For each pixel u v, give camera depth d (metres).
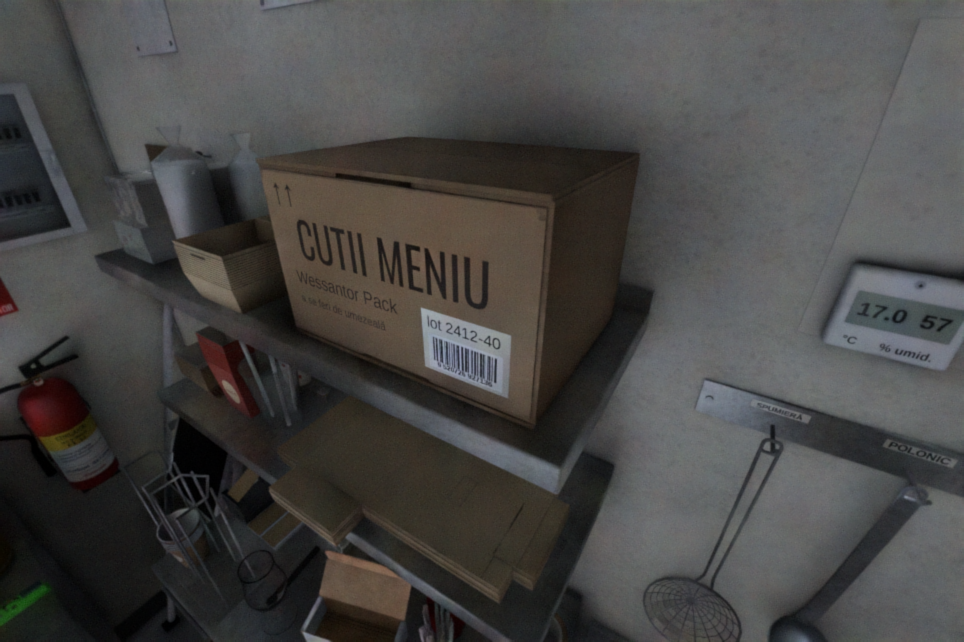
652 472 0.619
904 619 0.502
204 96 0.824
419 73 0.552
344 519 0.567
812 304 0.422
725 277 0.457
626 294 0.521
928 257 0.358
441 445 0.686
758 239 0.425
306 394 0.848
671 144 0.432
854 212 0.374
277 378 0.686
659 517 0.647
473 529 0.554
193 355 0.850
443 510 0.580
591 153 0.406
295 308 0.459
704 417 0.538
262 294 0.528
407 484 0.618
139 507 1.491
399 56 0.557
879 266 0.375
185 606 0.858
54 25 0.999
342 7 0.572
